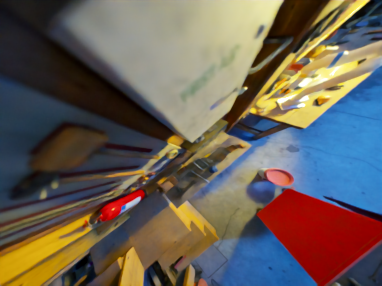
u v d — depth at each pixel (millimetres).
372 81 1392
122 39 72
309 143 1373
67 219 487
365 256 506
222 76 198
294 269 1033
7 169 152
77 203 370
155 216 1241
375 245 508
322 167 1242
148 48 86
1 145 128
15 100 109
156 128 383
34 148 154
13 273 346
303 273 1006
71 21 54
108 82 175
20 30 98
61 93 148
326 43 1006
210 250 1304
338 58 508
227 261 1218
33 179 176
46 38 110
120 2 60
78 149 151
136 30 73
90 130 178
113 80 136
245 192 1411
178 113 197
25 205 224
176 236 1086
